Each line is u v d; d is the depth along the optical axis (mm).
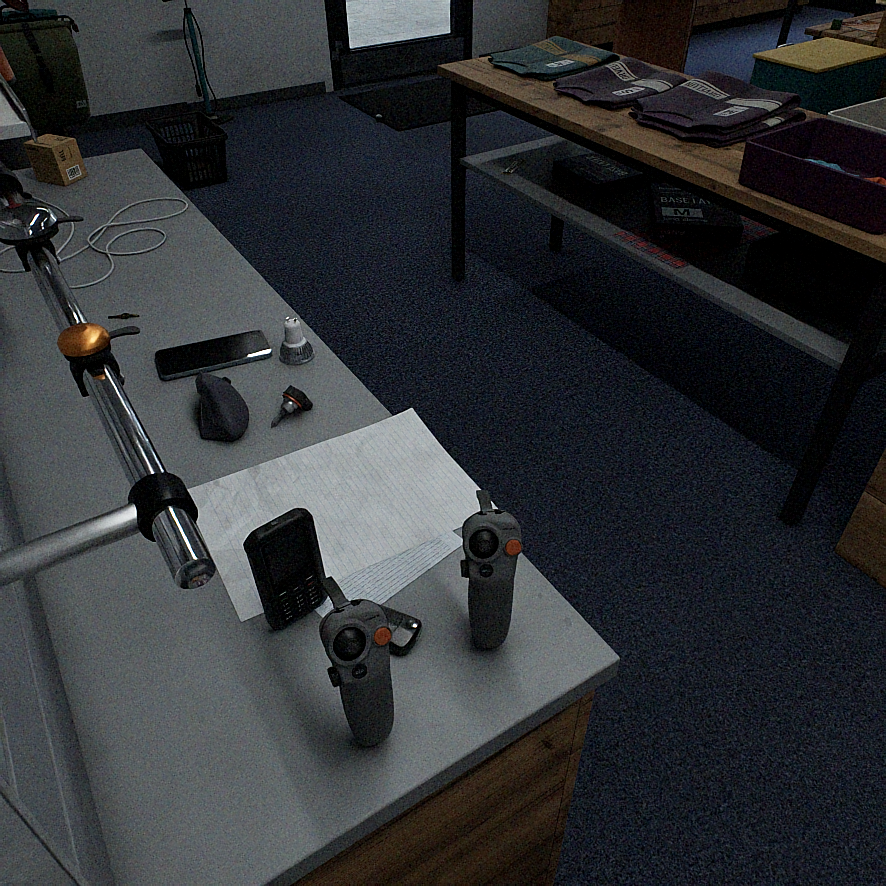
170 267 1269
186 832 568
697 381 2461
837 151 1755
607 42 5656
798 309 1851
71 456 898
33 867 396
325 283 2991
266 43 4637
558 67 2402
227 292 1203
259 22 4553
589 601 1778
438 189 3725
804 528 1956
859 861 1346
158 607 727
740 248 2110
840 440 2227
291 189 3733
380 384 2460
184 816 577
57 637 702
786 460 2160
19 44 3050
